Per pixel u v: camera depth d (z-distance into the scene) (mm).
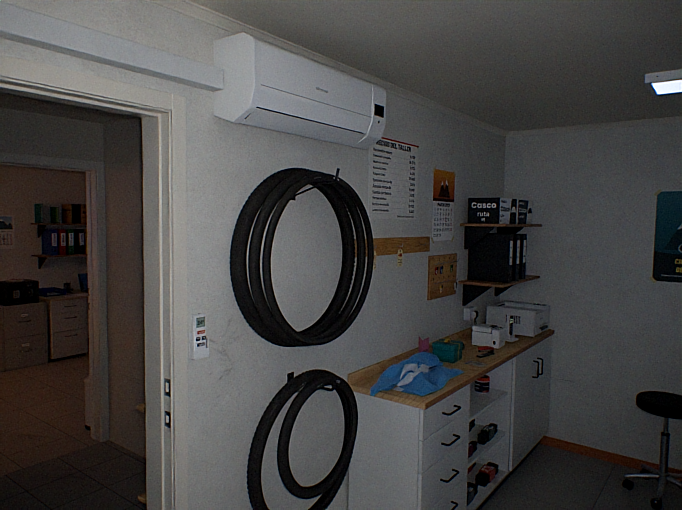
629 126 3569
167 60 1604
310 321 2309
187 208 1763
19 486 3283
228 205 1904
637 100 2957
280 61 1789
